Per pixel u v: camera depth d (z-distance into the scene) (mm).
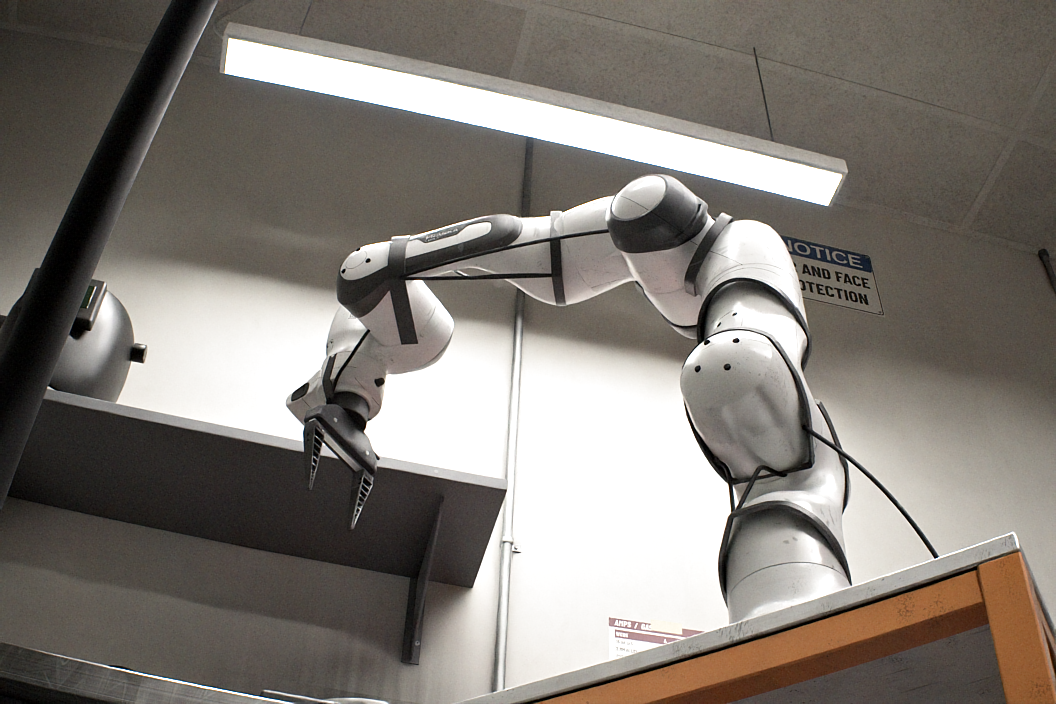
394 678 1897
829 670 832
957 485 2528
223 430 1819
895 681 898
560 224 1558
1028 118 2955
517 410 2339
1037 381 2851
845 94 2932
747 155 2457
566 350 2514
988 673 894
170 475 1875
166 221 2479
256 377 2254
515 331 2489
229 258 2452
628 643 2054
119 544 1929
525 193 2809
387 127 2888
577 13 2798
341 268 1614
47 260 283
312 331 2371
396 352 1654
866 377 2695
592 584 2124
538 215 2797
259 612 1915
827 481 1181
